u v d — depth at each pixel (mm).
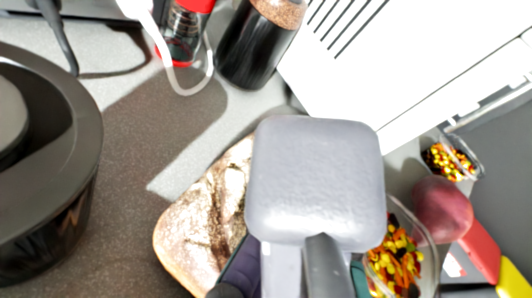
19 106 80
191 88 288
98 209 187
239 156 168
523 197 1357
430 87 256
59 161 87
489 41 217
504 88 610
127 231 189
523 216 1377
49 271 156
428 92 259
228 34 295
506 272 1345
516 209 1390
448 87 246
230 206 135
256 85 333
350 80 314
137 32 302
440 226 319
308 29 337
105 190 196
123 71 262
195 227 129
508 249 1463
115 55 268
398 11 258
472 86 233
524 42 205
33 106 92
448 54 239
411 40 257
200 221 131
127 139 226
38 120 91
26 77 96
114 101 239
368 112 309
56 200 78
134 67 272
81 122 95
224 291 70
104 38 272
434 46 245
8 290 144
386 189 396
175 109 270
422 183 379
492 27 213
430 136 620
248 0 263
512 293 1258
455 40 233
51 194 78
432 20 241
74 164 86
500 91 617
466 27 225
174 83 243
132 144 226
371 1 273
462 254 1324
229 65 308
